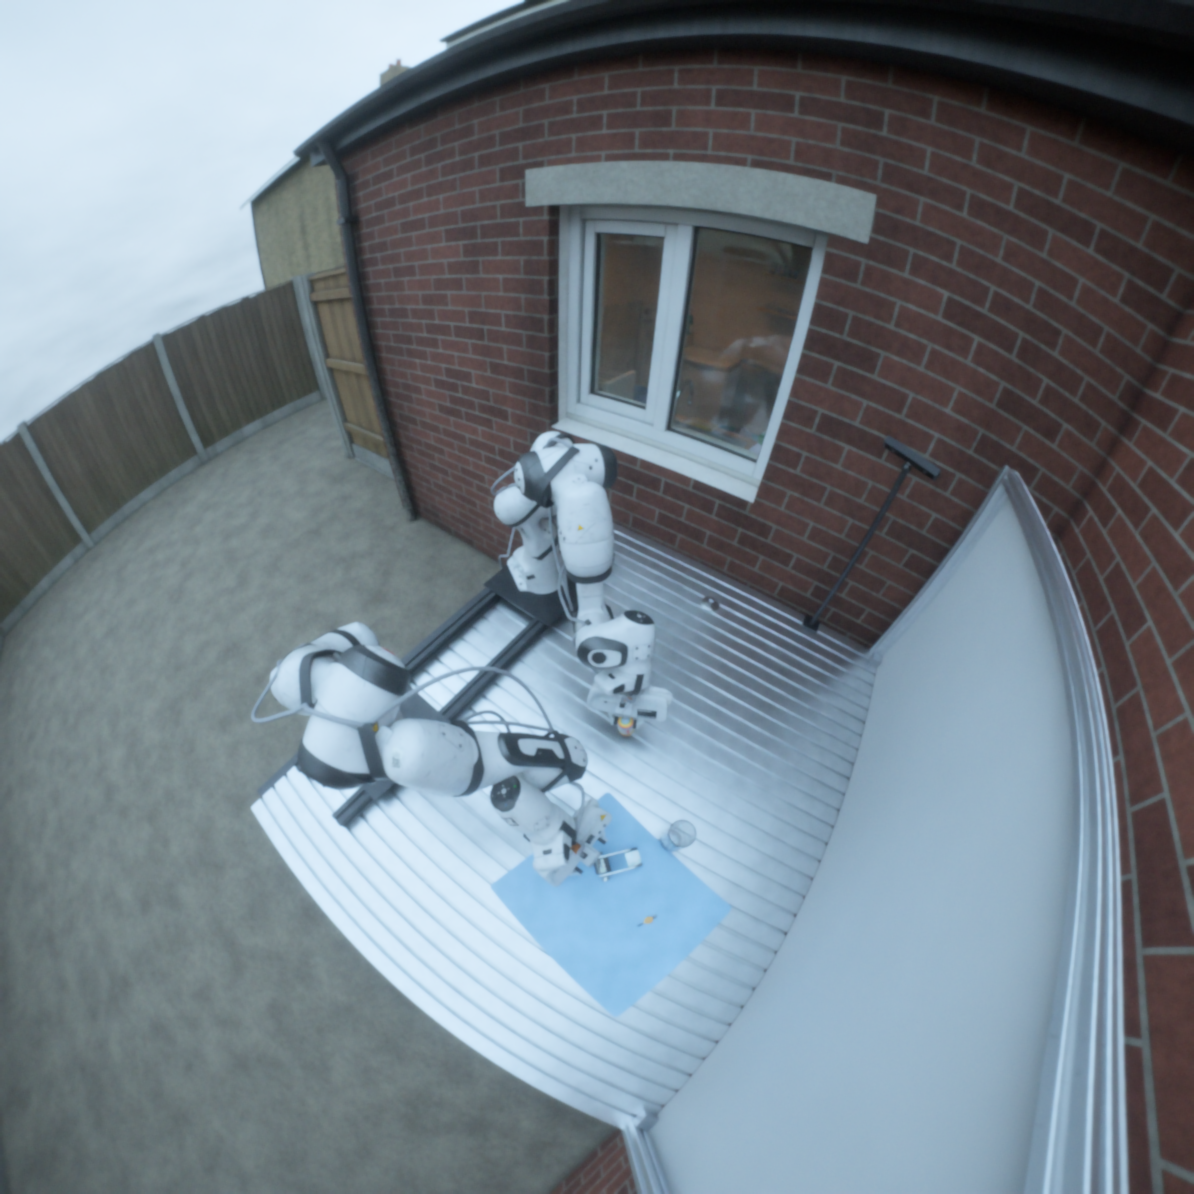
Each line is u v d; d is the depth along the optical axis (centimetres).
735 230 88.8
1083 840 14.8
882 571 115.6
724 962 64.0
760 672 120.0
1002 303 49.9
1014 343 53.4
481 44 49.9
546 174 94.2
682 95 57.8
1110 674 35.2
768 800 92.1
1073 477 56.9
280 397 435.6
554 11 36.6
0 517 142.5
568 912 73.8
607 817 78.1
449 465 231.6
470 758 53.8
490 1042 49.7
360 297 175.3
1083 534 55.1
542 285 125.4
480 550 271.3
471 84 69.5
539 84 68.6
